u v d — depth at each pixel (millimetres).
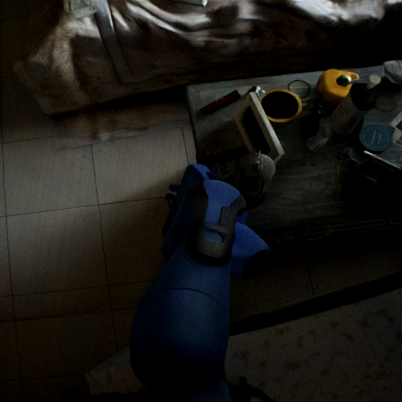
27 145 2067
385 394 1018
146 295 543
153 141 2061
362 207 1162
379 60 1966
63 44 1642
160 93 2112
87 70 1805
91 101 1995
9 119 2104
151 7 1634
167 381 441
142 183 2009
